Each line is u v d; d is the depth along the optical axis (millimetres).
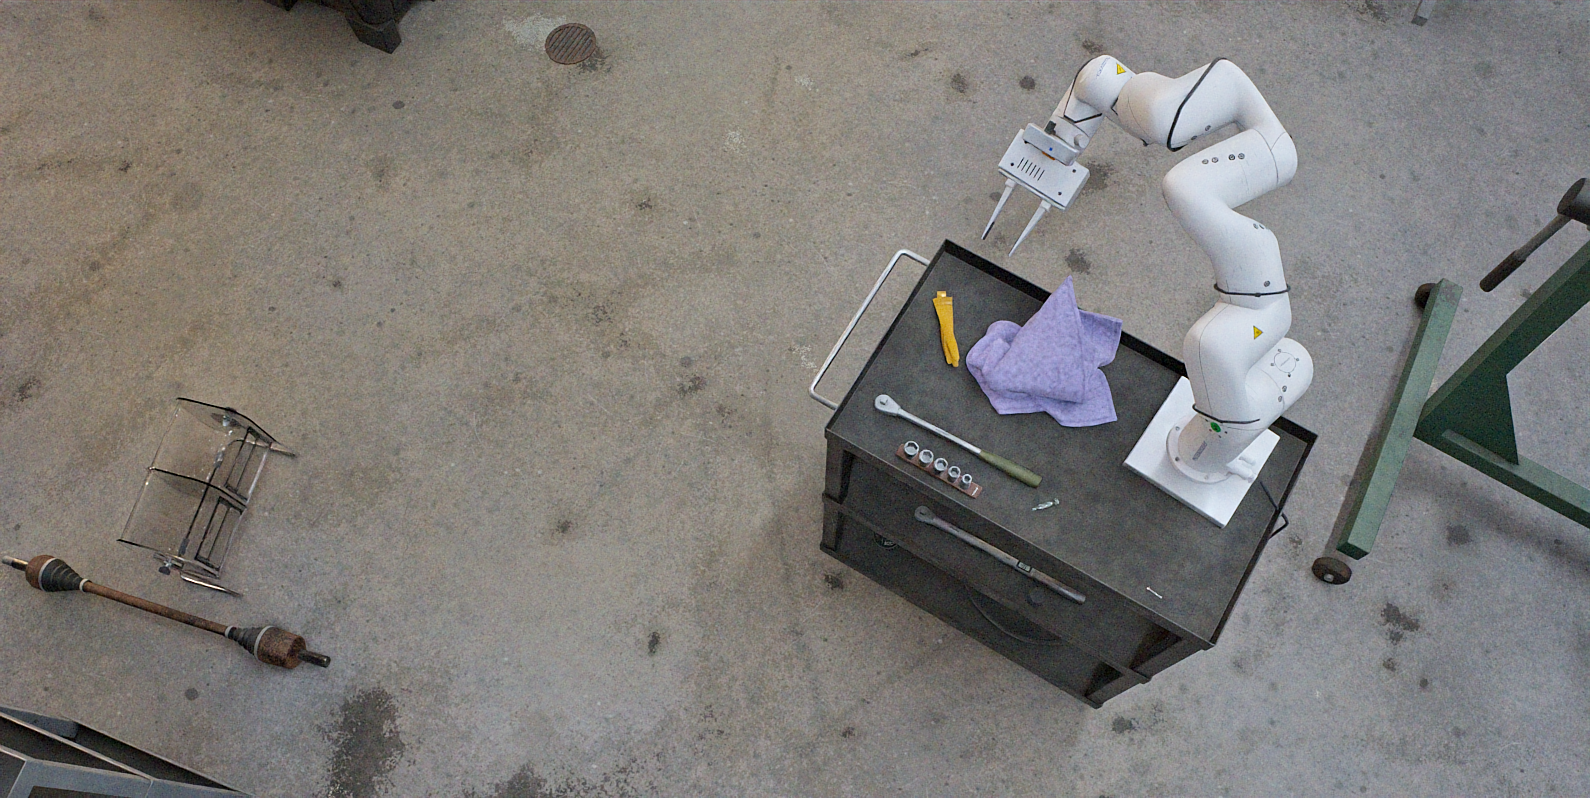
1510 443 2358
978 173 2802
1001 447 1750
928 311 1817
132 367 2662
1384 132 2846
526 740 2406
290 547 2530
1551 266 2735
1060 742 2402
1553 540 2528
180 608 2490
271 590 2501
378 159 2822
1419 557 2516
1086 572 1692
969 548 2038
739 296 2706
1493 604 2485
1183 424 1732
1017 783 2377
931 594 2354
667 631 2472
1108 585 1652
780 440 2600
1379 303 2700
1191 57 2908
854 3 2955
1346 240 2750
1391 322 2686
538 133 2840
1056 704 2425
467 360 2660
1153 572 1692
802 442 2599
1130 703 2425
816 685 2437
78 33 2951
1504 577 2503
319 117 2863
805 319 2688
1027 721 2414
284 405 2629
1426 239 2754
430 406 2626
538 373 2650
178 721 2418
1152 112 1349
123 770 1887
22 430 2617
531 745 2403
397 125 2852
